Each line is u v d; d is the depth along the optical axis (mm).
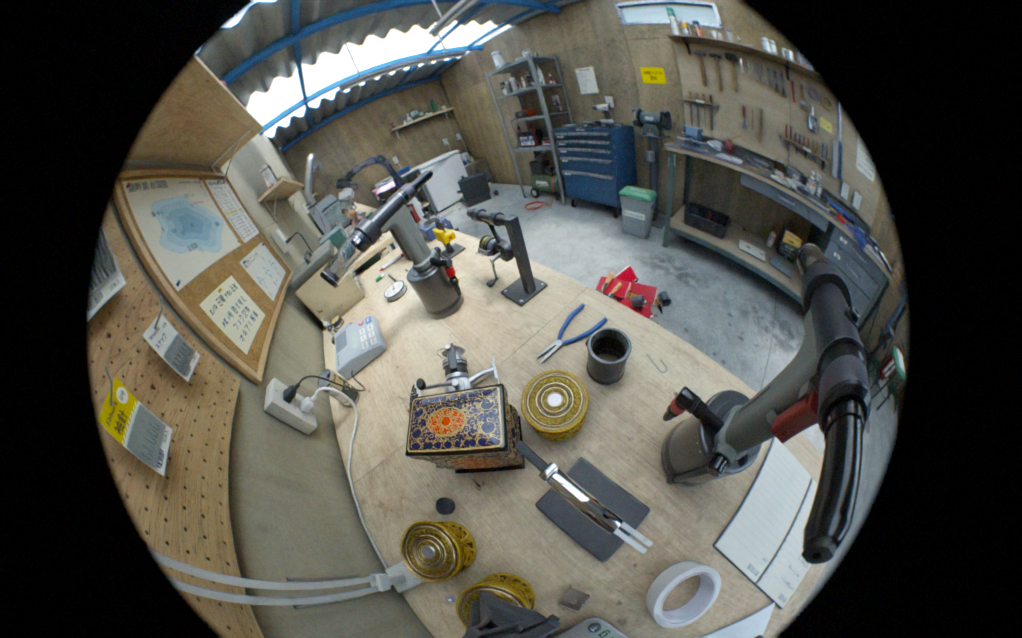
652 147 1297
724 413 170
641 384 350
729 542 128
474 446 237
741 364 849
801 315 744
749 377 788
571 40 966
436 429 258
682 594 113
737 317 1008
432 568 203
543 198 2723
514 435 303
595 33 769
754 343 867
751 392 252
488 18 833
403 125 2548
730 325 1003
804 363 59
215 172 263
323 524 229
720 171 1061
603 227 1956
